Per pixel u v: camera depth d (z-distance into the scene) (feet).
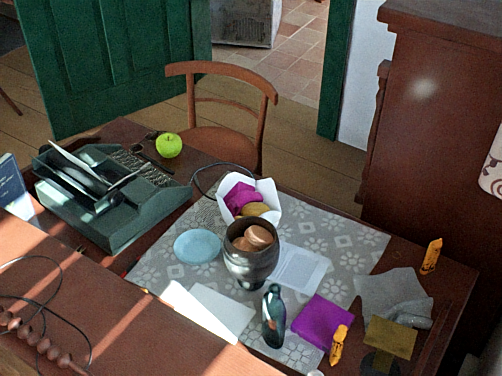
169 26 9.695
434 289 4.235
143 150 5.466
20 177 4.499
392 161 4.659
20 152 9.398
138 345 3.068
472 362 5.120
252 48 12.137
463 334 5.375
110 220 4.405
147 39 9.586
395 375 3.671
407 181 4.691
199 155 5.415
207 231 4.577
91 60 9.145
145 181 4.614
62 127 9.481
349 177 8.984
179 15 9.697
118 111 10.020
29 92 10.770
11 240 3.637
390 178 4.776
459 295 4.195
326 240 4.600
